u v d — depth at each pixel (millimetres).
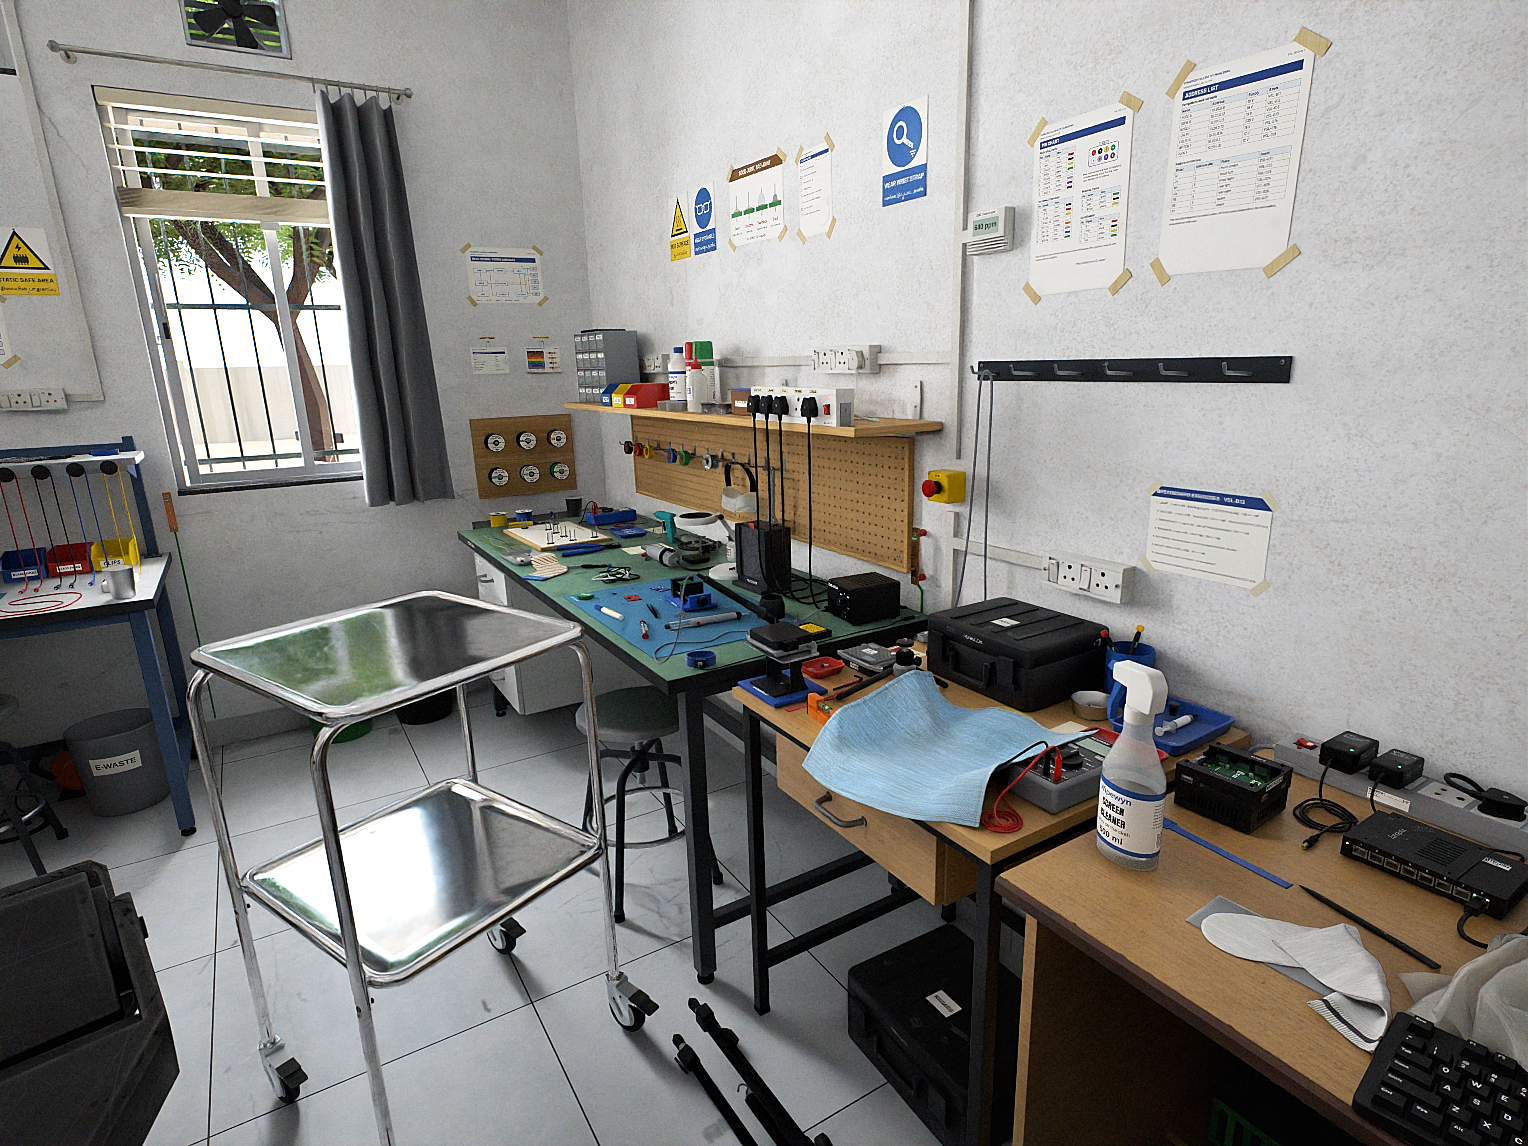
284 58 2857
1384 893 964
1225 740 1350
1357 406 1180
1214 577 1399
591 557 2701
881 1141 1501
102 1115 161
